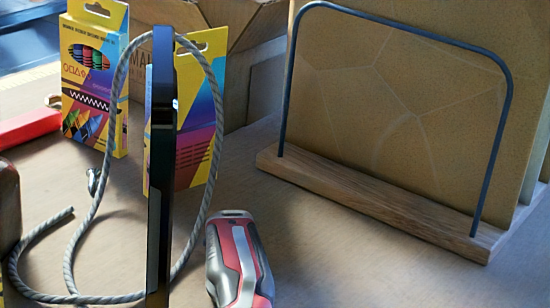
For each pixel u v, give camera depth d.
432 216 0.494
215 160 0.462
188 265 0.446
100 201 0.483
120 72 0.478
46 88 0.630
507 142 0.458
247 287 0.396
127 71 0.519
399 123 0.489
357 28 0.480
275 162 0.537
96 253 0.447
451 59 0.451
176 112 0.254
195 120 0.496
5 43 2.787
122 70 0.477
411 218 0.490
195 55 0.447
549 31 0.420
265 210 0.504
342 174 0.529
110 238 0.461
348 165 0.538
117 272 0.434
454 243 0.478
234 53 0.558
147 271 0.376
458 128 0.467
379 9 0.465
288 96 0.520
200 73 0.482
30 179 0.509
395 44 0.468
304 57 0.518
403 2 0.454
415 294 0.442
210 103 0.498
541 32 0.421
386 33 0.469
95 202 0.479
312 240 0.479
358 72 0.492
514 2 0.420
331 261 0.462
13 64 2.635
